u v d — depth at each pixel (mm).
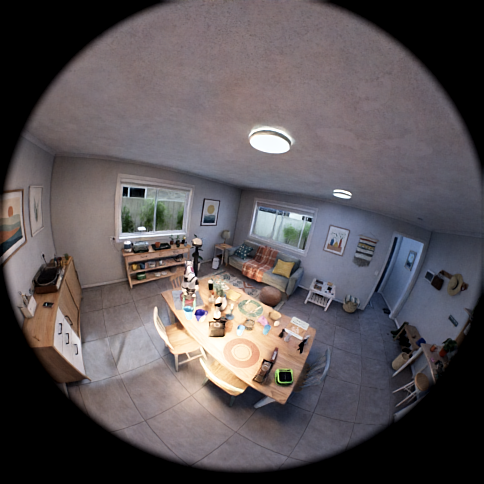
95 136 635
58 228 854
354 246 2501
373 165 701
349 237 2572
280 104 478
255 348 871
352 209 2497
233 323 1136
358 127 427
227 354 779
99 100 256
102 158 1261
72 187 967
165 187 2458
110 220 1678
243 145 1092
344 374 863
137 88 305
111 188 1565
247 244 3913
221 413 508
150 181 2133
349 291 2531
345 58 119
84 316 853
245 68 282
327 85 271
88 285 1366
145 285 2174
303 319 2110
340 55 117
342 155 785
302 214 3290
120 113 462
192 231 3273
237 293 1637
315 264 3088
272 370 667
